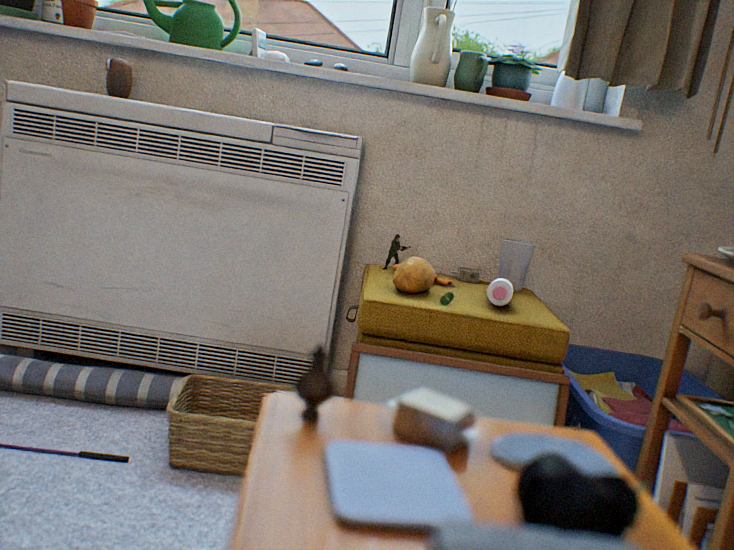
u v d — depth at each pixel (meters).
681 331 1.187
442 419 0.538
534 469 0.440
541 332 1.381
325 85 1.753
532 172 1.789
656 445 1.238
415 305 1.383
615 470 0.544
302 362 1.718
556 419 1.338
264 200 1.636
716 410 1.164
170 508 1.250
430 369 1.347
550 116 1.726
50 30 1.678
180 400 1.460
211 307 1.689
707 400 1.201
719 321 1.067
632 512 0.438
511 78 1.724
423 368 1.347
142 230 1.654
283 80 1.752
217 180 1.628
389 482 0.467
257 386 1.554
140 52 1.743
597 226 1.814
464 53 1.730
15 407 1.535
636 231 1.816
